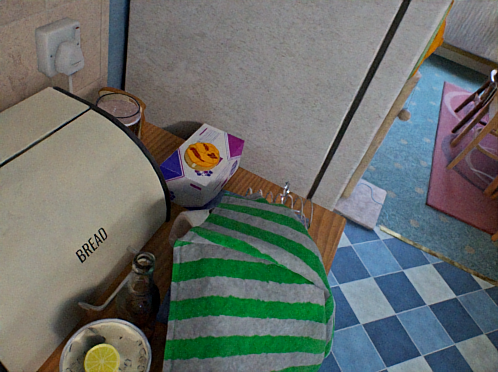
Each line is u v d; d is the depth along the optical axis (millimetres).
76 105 710
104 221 640
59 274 569
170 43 915
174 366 500
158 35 916
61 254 574
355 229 2274
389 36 749
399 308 1964
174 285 556
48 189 590
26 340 528
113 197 660
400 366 1749
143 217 719
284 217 632
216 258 548
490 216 2651
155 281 718
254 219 614
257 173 1025
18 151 605
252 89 900
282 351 570
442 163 2956
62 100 711
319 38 783
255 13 804
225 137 917
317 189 981
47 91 718
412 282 2100
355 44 764
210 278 534
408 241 2303
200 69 923
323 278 585
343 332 1798
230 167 904
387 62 760
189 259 561
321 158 929
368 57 768
